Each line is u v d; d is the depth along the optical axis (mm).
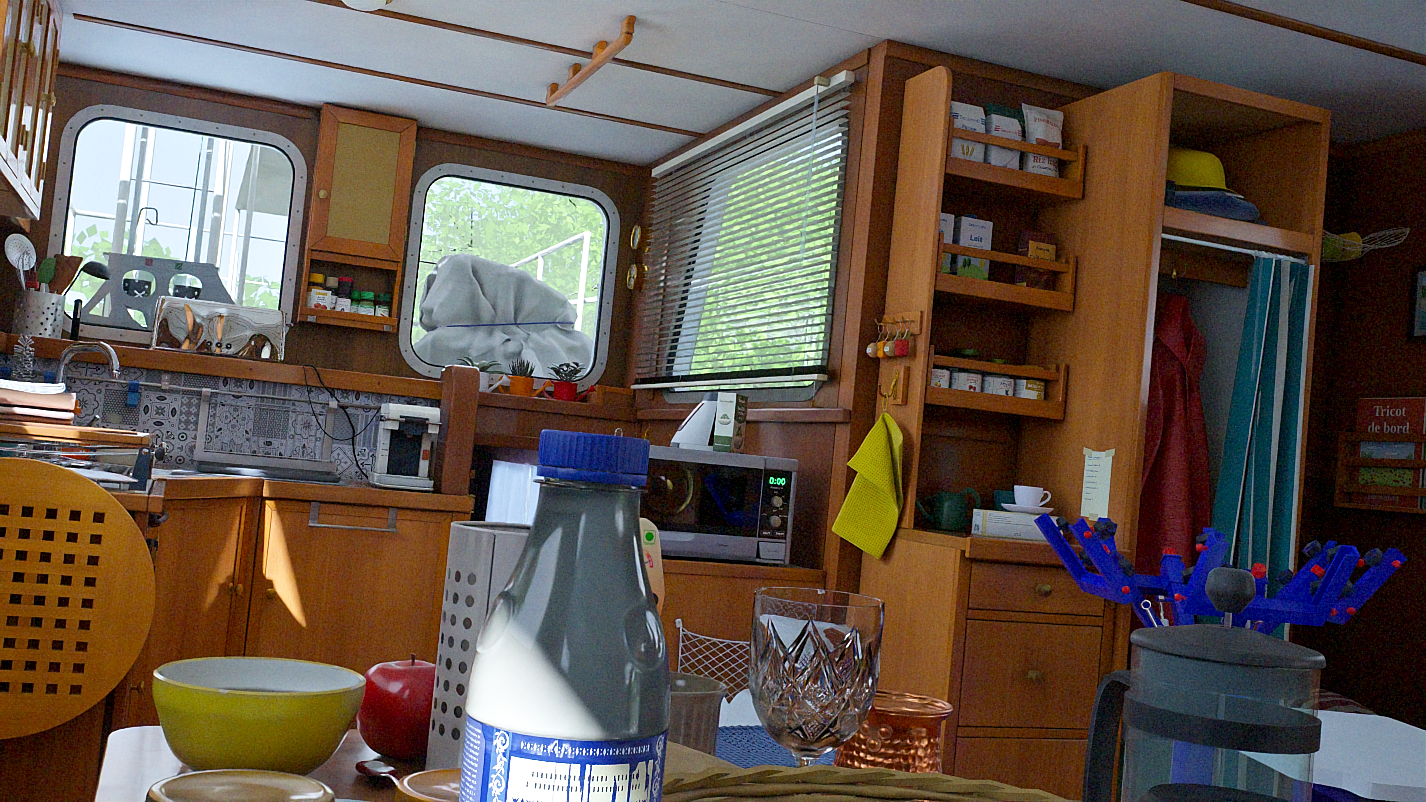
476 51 3687
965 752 2822
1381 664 3500
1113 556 2546
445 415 4033
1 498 2448
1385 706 3475
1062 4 2913
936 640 2871
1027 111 3252
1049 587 2869
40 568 2470
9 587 2451
